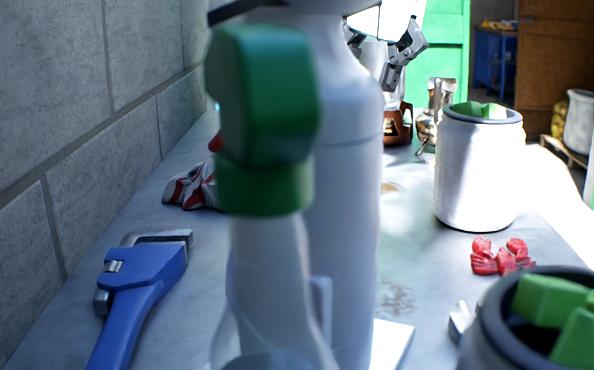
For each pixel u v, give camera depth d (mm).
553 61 3895
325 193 277
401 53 639
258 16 289
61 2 463
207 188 650
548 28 3786
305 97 146
